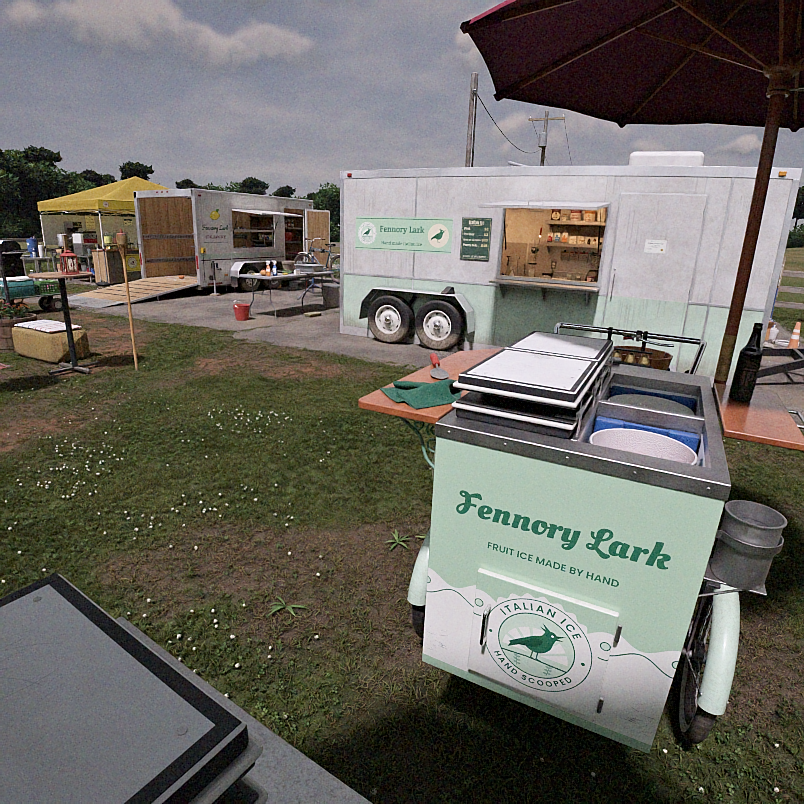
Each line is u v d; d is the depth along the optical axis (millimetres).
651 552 1038
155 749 308
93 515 2746
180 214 13089
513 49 1527
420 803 1386
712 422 1263
